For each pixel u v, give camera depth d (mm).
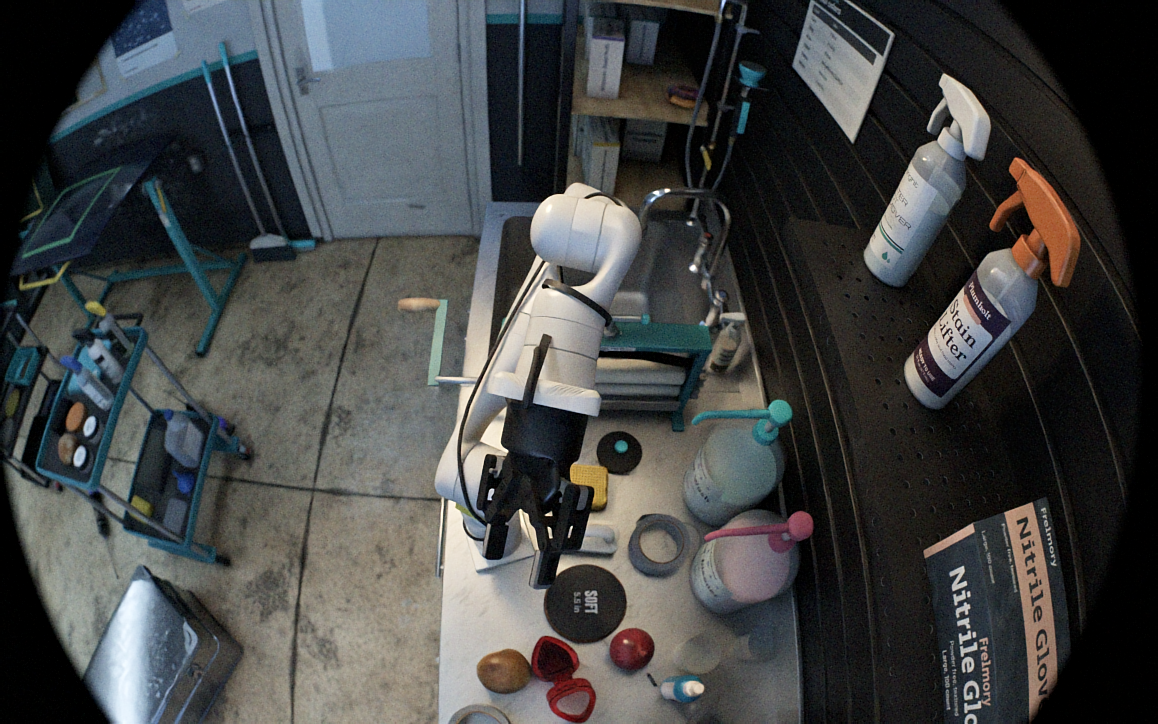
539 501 460
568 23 1021
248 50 1568
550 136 2150
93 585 1453
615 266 470
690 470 977
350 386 2144
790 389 936
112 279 2368
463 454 678
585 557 949
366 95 1909
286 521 1798
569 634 845
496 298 1315
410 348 2266
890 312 460
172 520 1438
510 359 703
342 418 2060
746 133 1109
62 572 1428
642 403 1046
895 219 428
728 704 796
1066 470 286
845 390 414
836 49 639
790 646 788
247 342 2237
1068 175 259
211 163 2044
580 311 467
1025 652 213
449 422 2084
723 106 1121
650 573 930
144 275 2392
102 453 983
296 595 1645
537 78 1895
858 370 417
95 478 939
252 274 2479
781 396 976
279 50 1615
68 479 905
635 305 1687
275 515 1805
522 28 1622
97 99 1455
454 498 681
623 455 1048
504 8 1608
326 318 2335
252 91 1755
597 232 470
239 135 1908
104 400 1041
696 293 1317
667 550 963
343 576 1711
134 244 2399
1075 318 280
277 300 2385
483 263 1331
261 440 1971
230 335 2254
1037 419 335
